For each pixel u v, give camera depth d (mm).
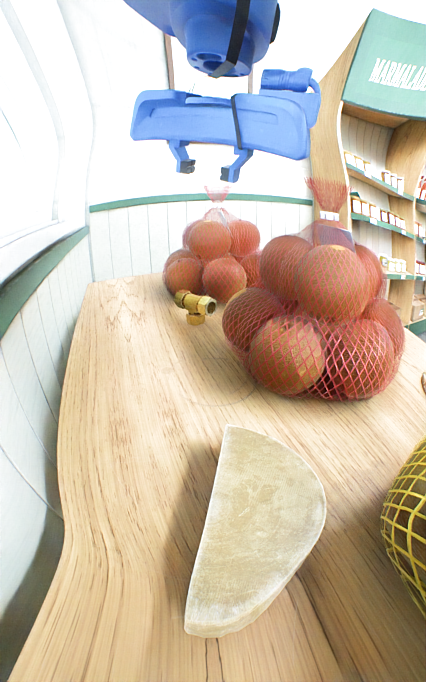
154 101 182
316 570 101
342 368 225
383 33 877
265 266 292
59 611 93
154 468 191
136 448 208
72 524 126
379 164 1483
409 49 940
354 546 109
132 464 193
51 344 441
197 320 403
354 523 125
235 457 165
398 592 96
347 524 126
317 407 246
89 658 85
